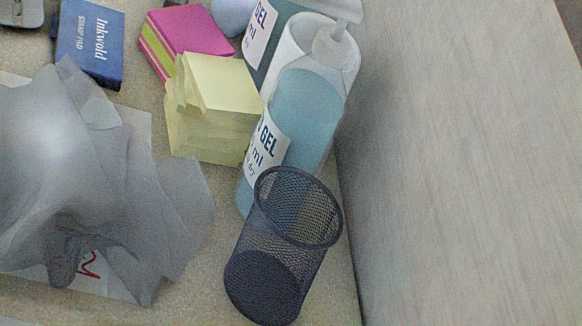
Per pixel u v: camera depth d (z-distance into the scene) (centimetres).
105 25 120.0
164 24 119.9
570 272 75.9
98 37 118.1
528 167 83.9
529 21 88.0
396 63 112.9
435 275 95.5
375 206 111.2
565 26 82.6
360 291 110.8
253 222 104.6
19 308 93.3
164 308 98.5
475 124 93.6
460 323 89.6
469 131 94.4
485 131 91.6
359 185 116.4
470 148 93.6
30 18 116.1
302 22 116.1
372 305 107.3
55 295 94.4
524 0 89.4
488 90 92.5
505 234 85.3
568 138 79.3
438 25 104.7
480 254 88.5
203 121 112.1
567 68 81.2
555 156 80.5
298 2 97.2
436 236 96.7
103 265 98.9
